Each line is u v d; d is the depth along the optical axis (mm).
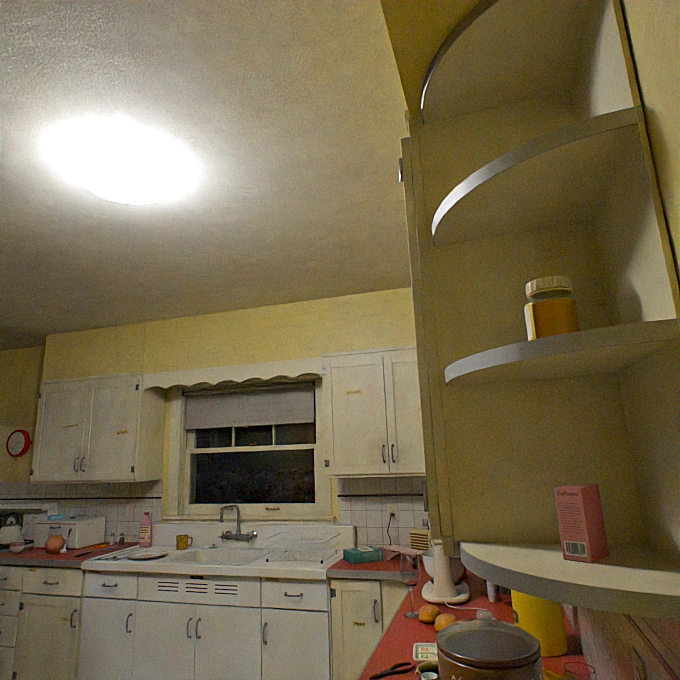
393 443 3052
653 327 513
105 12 1173
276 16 1202
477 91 861
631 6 566
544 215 781
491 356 634
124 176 1742
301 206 2136
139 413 3690
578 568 581
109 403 3777
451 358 835
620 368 702
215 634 2831
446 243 874
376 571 2613
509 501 762
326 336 3364
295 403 3661
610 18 612
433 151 925
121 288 3079
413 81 859
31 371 4497
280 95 1468
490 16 711
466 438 801
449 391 824
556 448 758
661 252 528
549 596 535
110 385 3800
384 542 3244
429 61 816
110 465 3657
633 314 647
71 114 1515
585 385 764
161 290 3144
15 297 3172
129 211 2123
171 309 3557
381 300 3297
